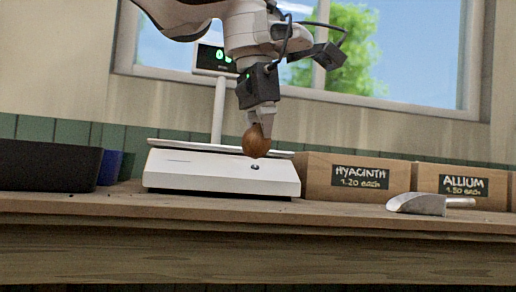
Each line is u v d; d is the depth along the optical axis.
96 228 0.459
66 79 0.955
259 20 0.445
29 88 0.933
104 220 0.435
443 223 0.541
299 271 0.522
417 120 1.215
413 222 0.528
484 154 1.275
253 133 0.473
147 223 0.447
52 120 0.942
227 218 0.462
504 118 1.305
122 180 0.807
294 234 0.523
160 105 1.011
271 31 0.443
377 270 0.553
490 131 1.287
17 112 0.923
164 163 0.616
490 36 1.328
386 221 0.518
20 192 0.461
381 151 1.175
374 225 0.513
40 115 0.935
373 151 1.168
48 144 0.478
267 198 0.683
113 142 0.976
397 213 0.593
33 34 0.941
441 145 1.233
